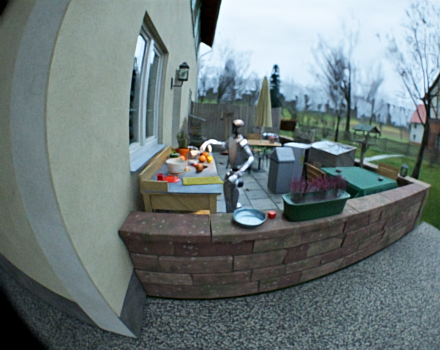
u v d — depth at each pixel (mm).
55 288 333
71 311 371
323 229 1171
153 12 1040
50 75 267
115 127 834
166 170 1505
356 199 1452
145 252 873
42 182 306
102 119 677
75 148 467
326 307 969
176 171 1389
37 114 269
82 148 517
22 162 259
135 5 708
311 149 3941
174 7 1609
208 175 1494
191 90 5890
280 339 721
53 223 334
